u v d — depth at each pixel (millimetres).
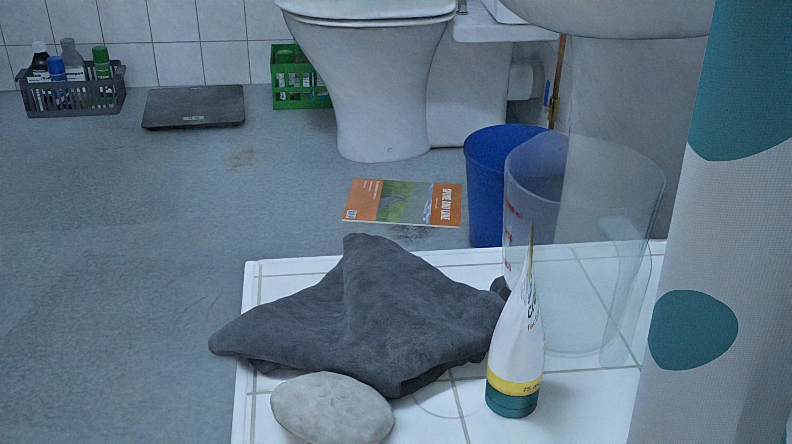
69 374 1370
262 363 586
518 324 502
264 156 2117
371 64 1902
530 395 546
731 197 209
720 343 237
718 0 185
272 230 1792
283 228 1801
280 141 2200
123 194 1924
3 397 1319
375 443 533
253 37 2486
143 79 2516
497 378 542
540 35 1882
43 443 1234
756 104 194
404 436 539
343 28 1821
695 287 227
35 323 1489
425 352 559
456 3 2011
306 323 615
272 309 615
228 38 2478
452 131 2136
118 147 2148
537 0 852
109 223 1806
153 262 1672
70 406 1304
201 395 1332
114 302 1550
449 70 2039
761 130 197
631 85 1030
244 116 2287
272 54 2449
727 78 192
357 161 2099
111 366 1390
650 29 837
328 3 1821
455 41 1998
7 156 2089
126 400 1318
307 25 1844
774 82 190
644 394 255
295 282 693
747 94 193
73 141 2176
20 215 1829
